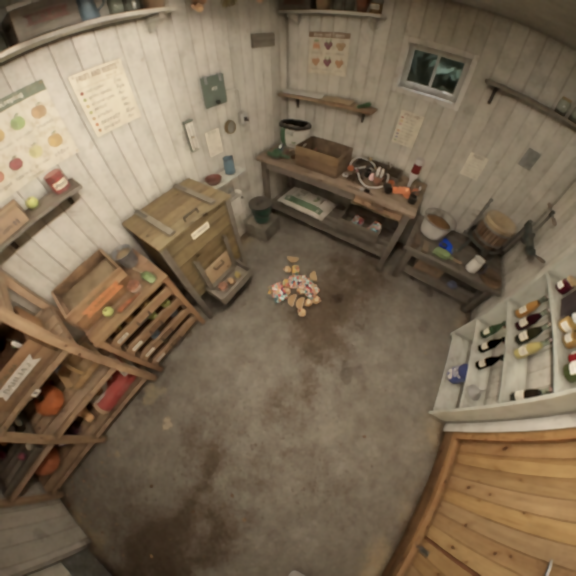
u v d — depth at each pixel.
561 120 0.942
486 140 1.387
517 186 1.460
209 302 2.111
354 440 1.486
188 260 1.440
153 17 0.712
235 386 1.689
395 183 1.911
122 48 0.751
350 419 1.572
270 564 0.988
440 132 1.558
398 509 1.195
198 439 1.448
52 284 1.033
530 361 1.046
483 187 1.652
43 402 0.931
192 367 1.754
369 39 1.300
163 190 1.466
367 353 1.873
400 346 1.911
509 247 1.848
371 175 1.863
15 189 0.679
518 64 0.893
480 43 0.942
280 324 2.008
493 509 0.716
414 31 1.109
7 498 0.615
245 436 1.485
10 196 0.671
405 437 1.487
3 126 0.510
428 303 2.172
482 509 0.774
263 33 1.340
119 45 0.730
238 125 1.735
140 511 1.103
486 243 1.648
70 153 0.840
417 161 1.671
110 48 0.706
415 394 1.673
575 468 0.477
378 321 2.049
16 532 0.496
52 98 0.633
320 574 0.951
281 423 1.548
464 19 0.882
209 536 1.071
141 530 1.024
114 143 1.016
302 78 1.809
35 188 0.765
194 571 0.909
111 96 0.857
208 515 1.155
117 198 1.198
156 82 1.012
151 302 1.321
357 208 2.419
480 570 0.505
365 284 2.284
